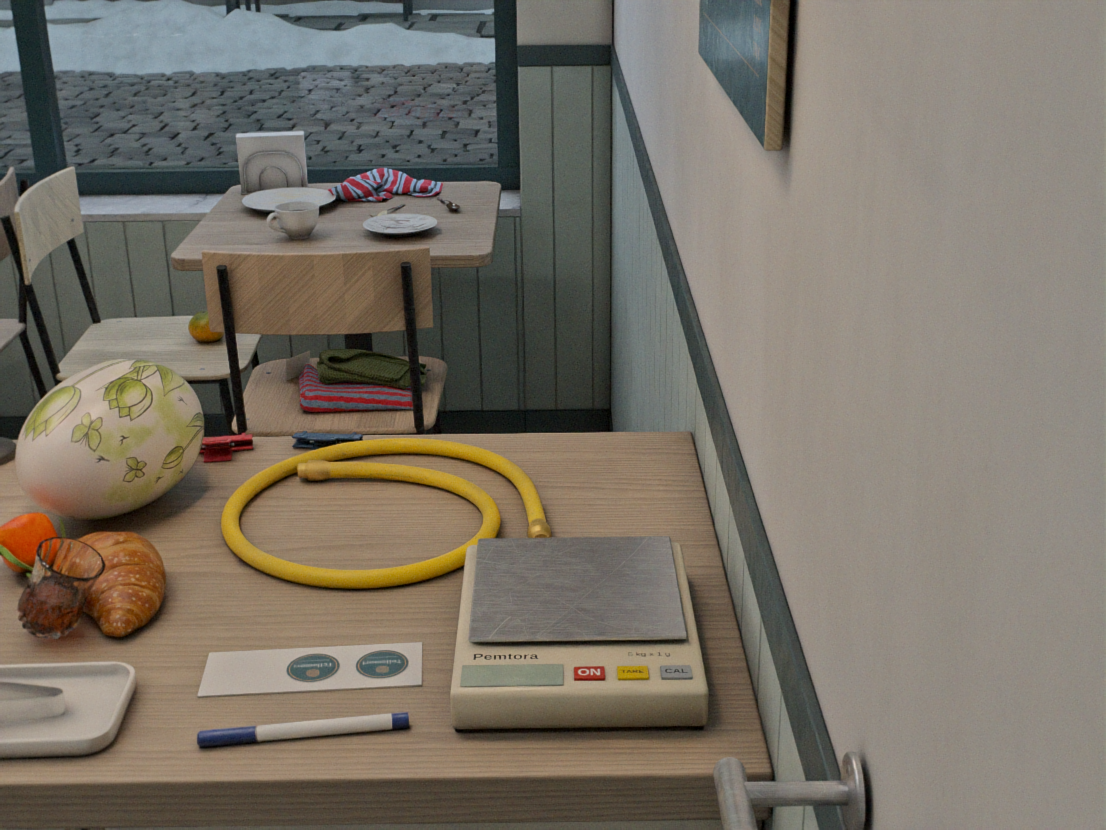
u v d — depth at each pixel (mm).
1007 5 465
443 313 3563
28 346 3285
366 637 1125
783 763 923
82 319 3563
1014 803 468
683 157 1609
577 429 3679
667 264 1752
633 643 1046
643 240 2272
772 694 967
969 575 515
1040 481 439
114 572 1146
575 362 3614
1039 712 442
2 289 3532
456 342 3592
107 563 1149
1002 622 478
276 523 1313
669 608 1077
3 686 1028
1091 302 395
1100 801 393
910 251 595
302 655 1098
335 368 2776
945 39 538
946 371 542
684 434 1495
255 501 1357
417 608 1166
